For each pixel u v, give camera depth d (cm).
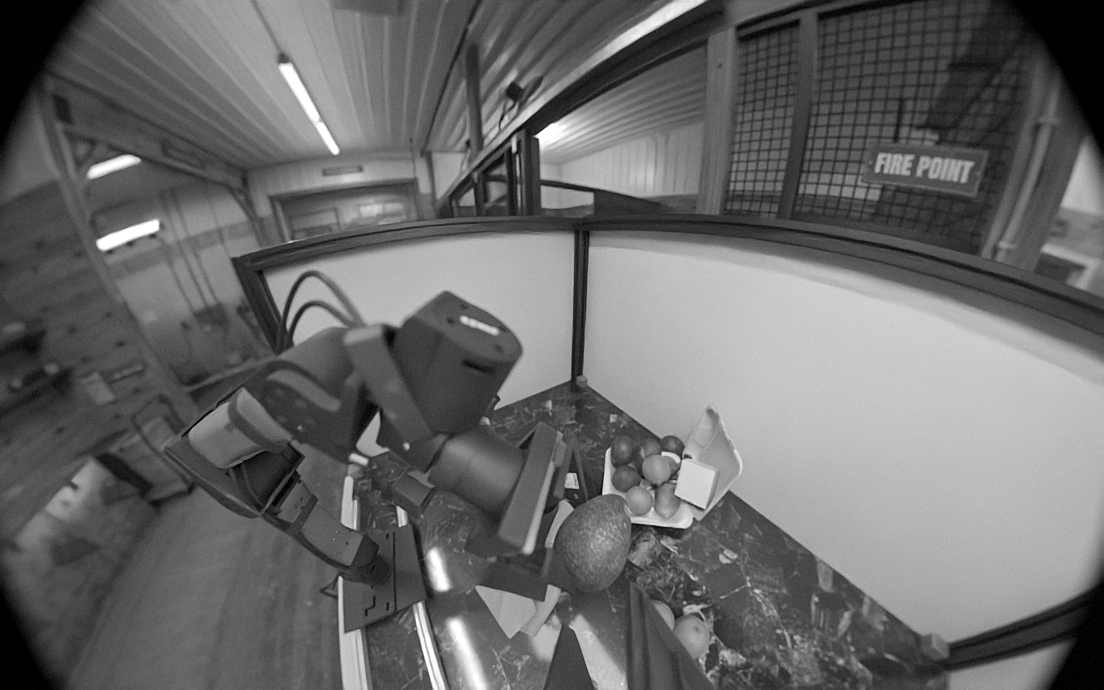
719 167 56.2
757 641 25.2
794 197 43.4
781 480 41.7
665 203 374.1
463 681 24.5
